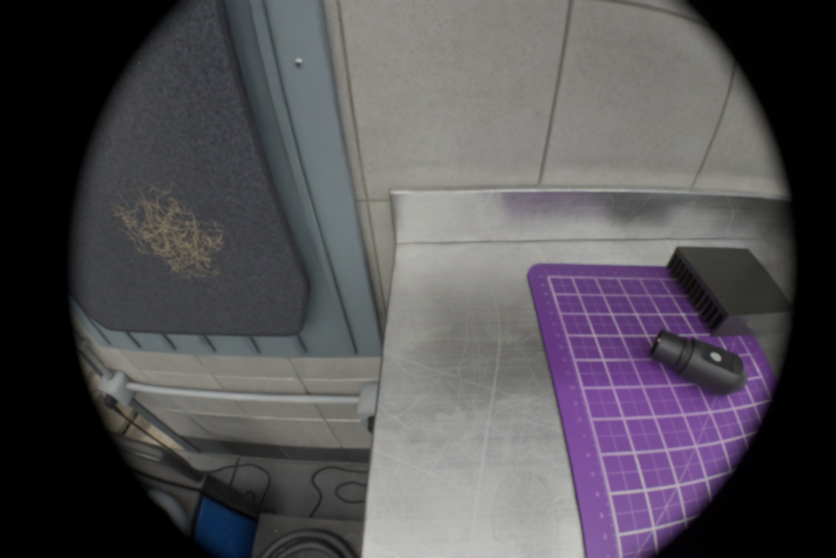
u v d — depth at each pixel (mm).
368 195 364
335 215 355
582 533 168
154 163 272
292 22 233
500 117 309
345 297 442
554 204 356
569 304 305
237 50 244
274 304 401
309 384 644
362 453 920
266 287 381
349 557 608
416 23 256
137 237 328
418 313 304
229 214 313
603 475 190
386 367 260
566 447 209
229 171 282
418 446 213
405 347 275
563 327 284
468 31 260
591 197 350
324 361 587
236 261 354
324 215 355
